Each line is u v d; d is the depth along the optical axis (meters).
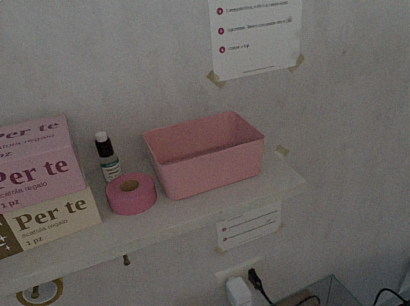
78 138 0.456
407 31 0.608
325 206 0.773
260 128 0.579
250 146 0.415
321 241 0.840
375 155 0.755
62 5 0.375
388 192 0.856
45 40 0.384
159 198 0.425
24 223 0.346
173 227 0.381
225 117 0.493
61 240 0.372
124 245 0.365
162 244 0.619
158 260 0.636
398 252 1.059
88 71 0.420
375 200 0.849
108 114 0.457
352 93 0.629
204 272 0.710
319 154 0.675
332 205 0.782
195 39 0.455
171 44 0.445
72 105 0.432
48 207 0.350
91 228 0.386
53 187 0.339
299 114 0.600
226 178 0.428
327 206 0.776
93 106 0.444
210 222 0.402
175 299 0.715
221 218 0.406
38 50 0.386
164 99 0.480
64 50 0.397
